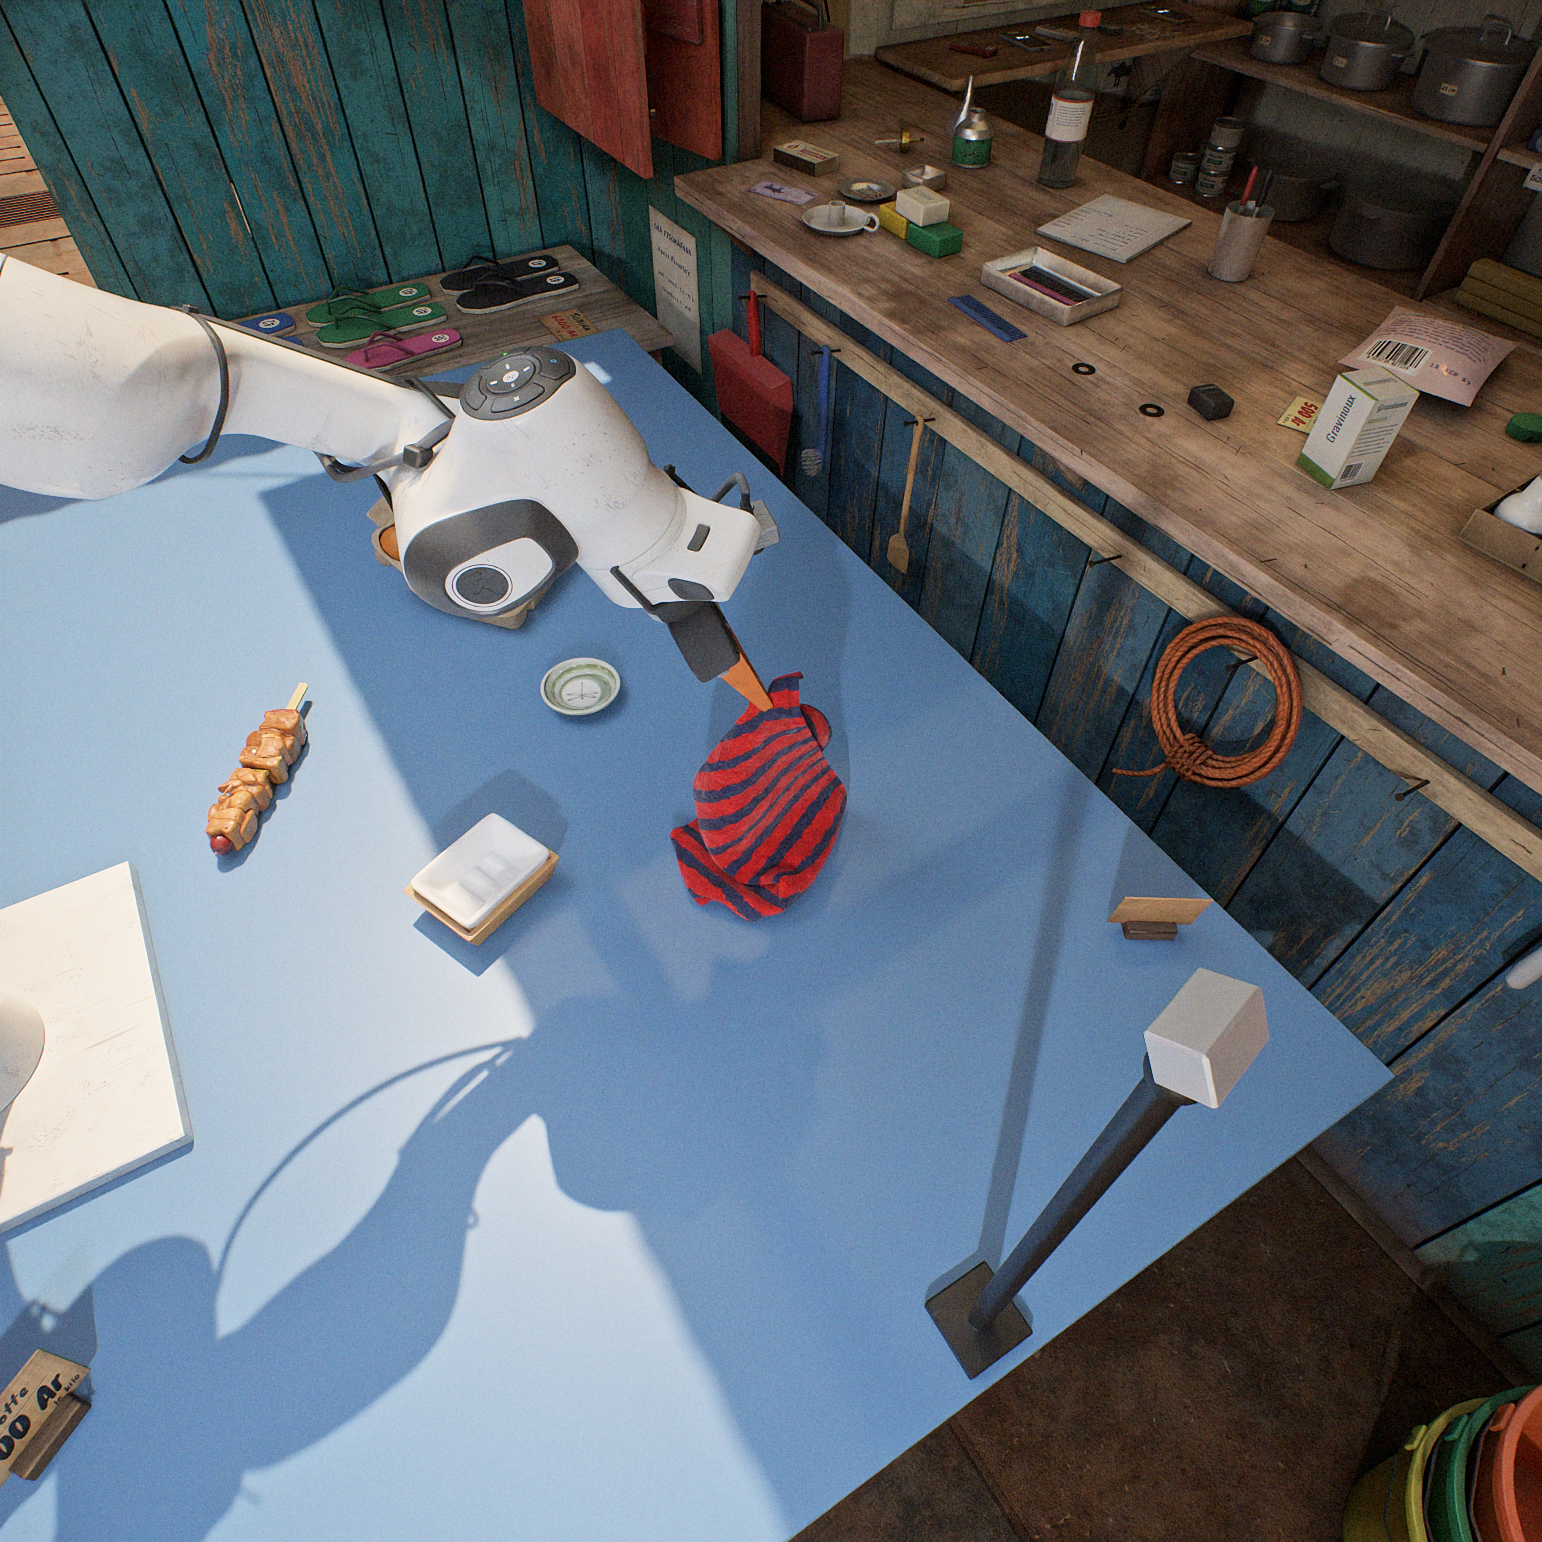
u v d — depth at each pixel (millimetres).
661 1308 765
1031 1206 818
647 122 1682
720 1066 893
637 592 678
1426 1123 1326
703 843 1042
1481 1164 1275
